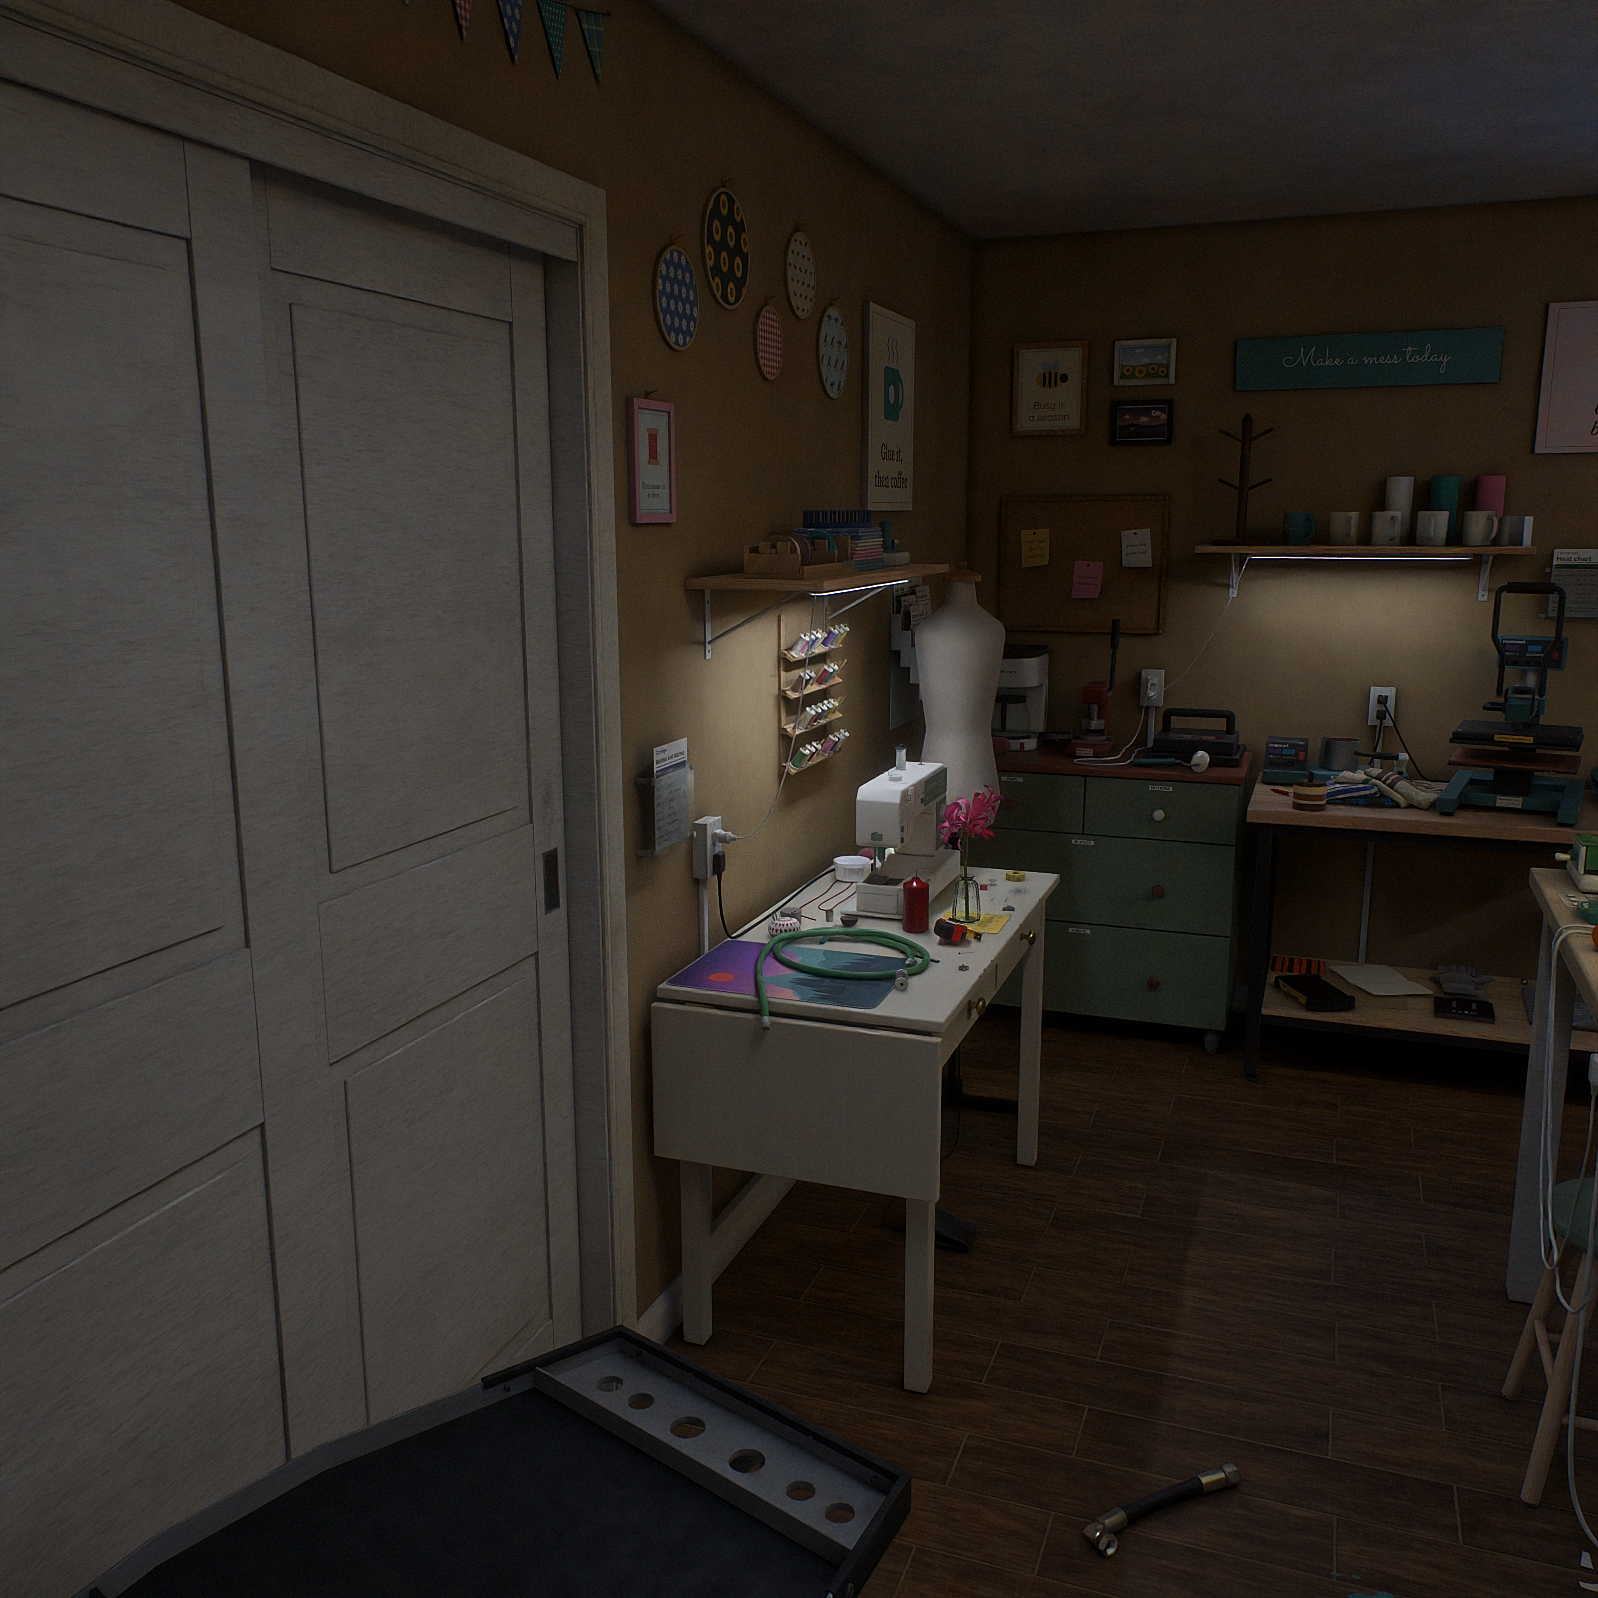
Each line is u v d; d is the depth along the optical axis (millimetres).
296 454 1788
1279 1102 3963
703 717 2830
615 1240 2601
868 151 3408
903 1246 3192
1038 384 4534
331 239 1812
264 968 1721
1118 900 4287
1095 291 4431
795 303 3123
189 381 1558
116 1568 1190
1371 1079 4123
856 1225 3286
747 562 2685
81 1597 1162
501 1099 2336
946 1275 3071
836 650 3558
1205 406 4381
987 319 4561
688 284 2619
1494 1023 3941
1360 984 4225
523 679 2323
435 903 2121
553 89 2161
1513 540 4034
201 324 1560
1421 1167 3570
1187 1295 2991
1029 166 3563
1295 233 4207
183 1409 1648
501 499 2218
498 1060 2320
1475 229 4046
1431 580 4252
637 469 2465
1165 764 4215
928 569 3263
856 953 2851
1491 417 4118
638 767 2577
